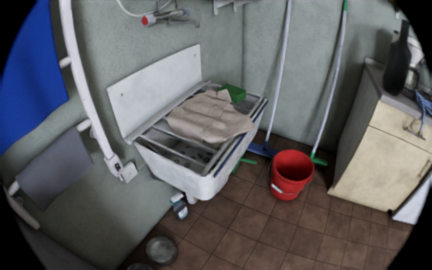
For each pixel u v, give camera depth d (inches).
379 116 28.71
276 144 67.11
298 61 52.36
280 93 61.52
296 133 66.47
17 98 10.14
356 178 38.62
